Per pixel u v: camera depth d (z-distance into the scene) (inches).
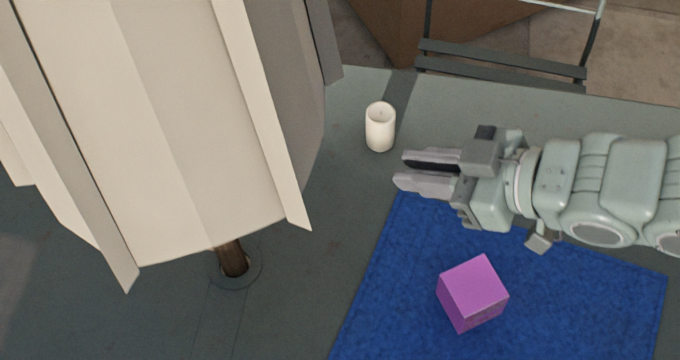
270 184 26.88
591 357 40.77
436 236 45.31
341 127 50.04
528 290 43.15
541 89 50.97
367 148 49.06
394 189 47.36
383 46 90.12
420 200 46.66
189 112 21.78
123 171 23.05
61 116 20.41
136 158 22.61
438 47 67.88
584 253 44.15
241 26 19.72
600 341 41.22
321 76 31.20
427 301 43.17
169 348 42.59
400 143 49.14
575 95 50.51
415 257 44.66
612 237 23.81
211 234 27.09
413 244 45.12
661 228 21.78
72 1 17.15
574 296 42.76
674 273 43.24
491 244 44.83
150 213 25.23
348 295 43.80
